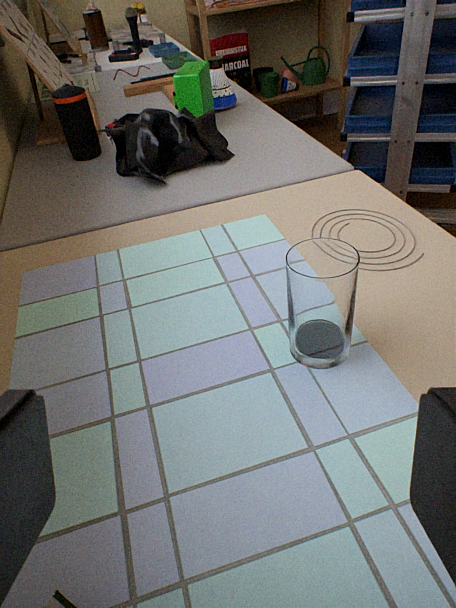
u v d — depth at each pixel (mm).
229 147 917
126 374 452
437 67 1421
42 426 101
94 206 767
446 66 1413
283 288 534
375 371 422
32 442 95
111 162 920
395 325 468
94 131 925
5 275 624
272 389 418
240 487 347
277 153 865
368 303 500
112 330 507
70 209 767
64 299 563
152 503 344
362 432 373
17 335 518
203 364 452
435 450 94
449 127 1517
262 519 326
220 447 376
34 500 96
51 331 517
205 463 366
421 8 1294
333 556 302
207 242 634
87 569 312
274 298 521
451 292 499
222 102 1095
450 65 1400
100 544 325
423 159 1824
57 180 875
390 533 310
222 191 760
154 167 811
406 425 374
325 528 317
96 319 526
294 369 434
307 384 418
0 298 582
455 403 91
